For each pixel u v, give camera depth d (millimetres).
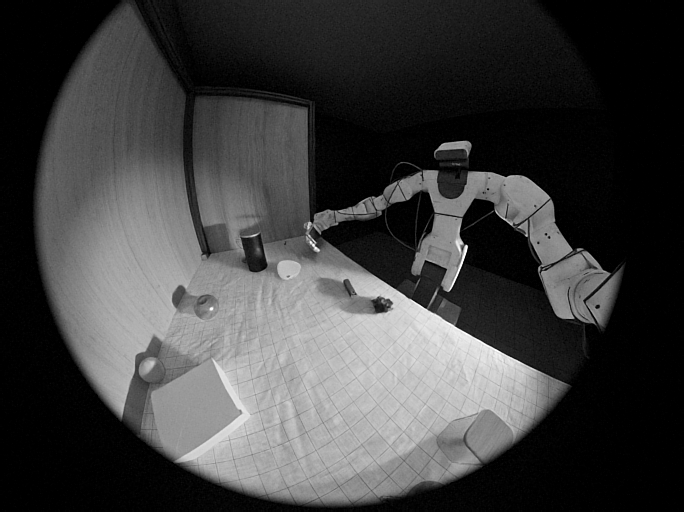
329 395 143
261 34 452
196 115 466
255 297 405
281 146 788
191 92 389
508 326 468
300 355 230
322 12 357
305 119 829
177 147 401
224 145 600
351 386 160
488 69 435
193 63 452
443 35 360
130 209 166
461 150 316
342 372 191
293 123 792
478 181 305
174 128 352
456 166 375
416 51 564
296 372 188
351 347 252
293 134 811
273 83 1003
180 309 265
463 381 105
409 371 170
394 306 371
